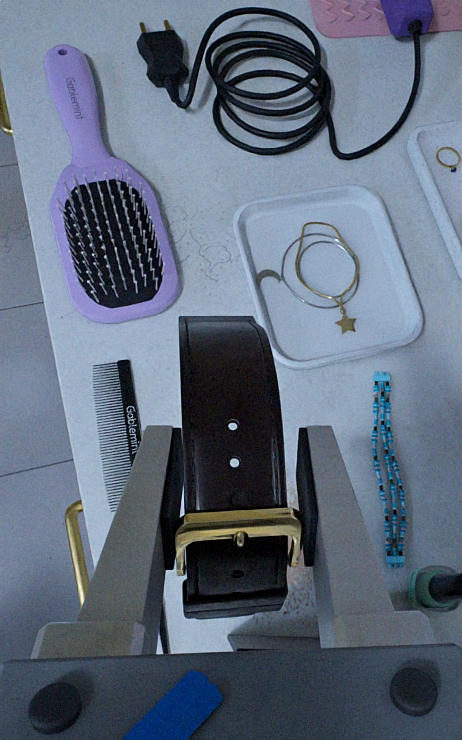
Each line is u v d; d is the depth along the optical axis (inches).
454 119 21.77
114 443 16.87
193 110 20.40
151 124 20.03
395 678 3.39
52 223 18.17
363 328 18.77
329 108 21.17
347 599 4.75
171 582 16.10
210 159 19.95
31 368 47.54
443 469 17.99
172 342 17.99
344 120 21.11
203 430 5.93
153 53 19.95
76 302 17.49
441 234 20.06
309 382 18.21
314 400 18.07
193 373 6.29
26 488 44.96
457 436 18.35
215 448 5.91
